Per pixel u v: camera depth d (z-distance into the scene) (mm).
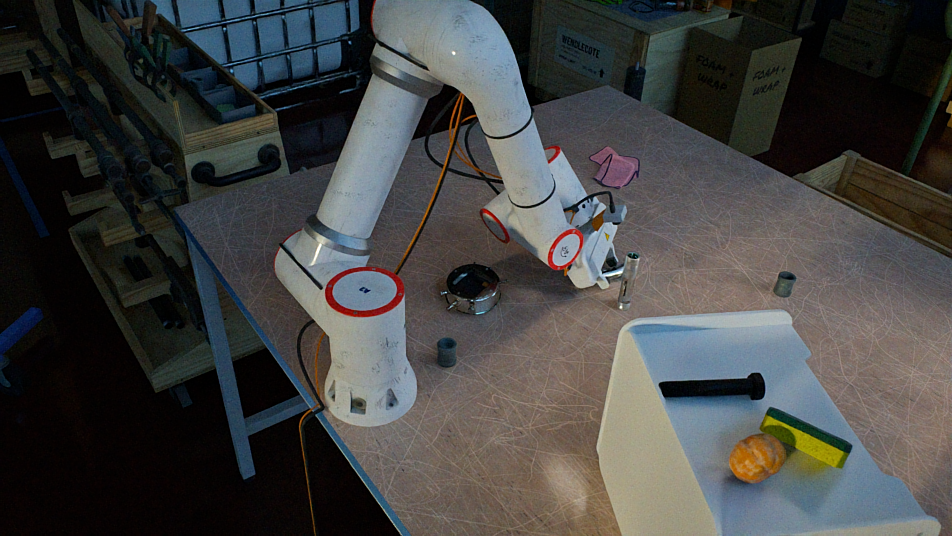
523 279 1510
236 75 3902
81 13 2428
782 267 1576
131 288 2252
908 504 803
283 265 1225
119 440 2303
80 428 2334
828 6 5175
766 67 3596
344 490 2189
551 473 1132
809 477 827
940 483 1144
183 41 2503
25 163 3598
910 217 2258
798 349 993
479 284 1437
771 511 790
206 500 2145
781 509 792
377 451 1153
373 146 1136
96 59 2448
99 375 2516
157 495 2152
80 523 2071
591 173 1862
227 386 1965
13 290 2849
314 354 1317
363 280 1142
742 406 908
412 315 1410
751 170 1905
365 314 1080
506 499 1092
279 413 2128
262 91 4029
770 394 925
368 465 1131
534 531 1052
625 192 1796
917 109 4485
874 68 4830
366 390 1165
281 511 2125
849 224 1719
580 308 1444
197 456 2266
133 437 2314
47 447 2272
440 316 1410
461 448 1164
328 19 4089
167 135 2039
